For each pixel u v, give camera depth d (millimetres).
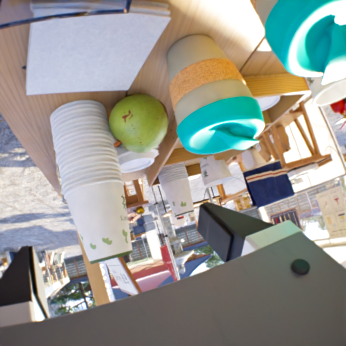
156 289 75
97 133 350
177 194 742
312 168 2457
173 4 240
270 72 428
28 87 266
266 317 66
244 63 388
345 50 156
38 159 492
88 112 354
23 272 96
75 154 337
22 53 238
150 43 264
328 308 67
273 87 422
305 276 78
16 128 365
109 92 360
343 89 349
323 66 177
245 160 3354
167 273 9318
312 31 148
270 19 148
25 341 57
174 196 743
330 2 116
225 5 256
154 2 230
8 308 76
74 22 206
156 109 357
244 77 415
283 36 145
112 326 64
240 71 405
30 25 208
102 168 340
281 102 520
